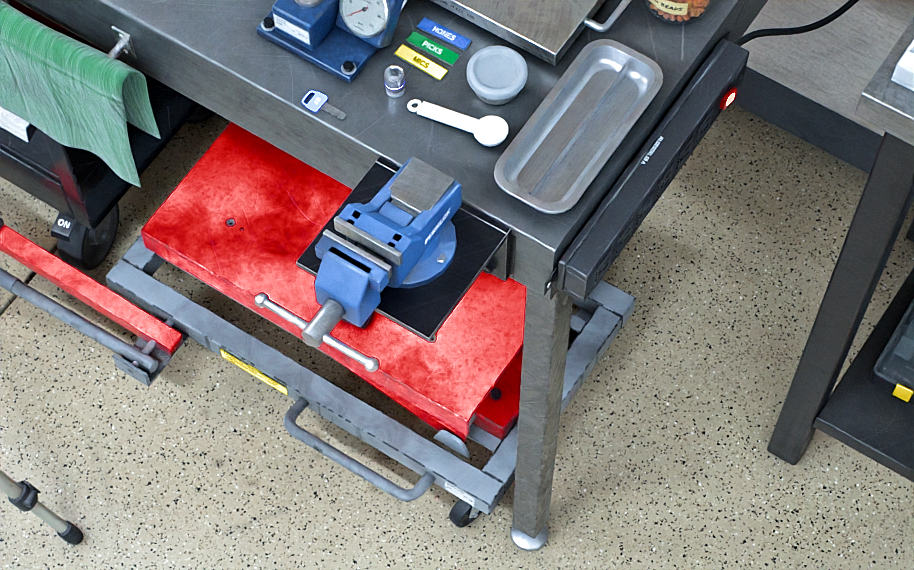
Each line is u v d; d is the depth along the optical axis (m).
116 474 2.634
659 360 2.698
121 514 2.610
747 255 2.765
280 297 2.438
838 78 2.676
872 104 1.804
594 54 1.832
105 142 2.034
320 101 1.827
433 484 2.624
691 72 1.863
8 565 2.582
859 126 2.735
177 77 1.926
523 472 2.354
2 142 2.524
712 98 1.855
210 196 2.500
